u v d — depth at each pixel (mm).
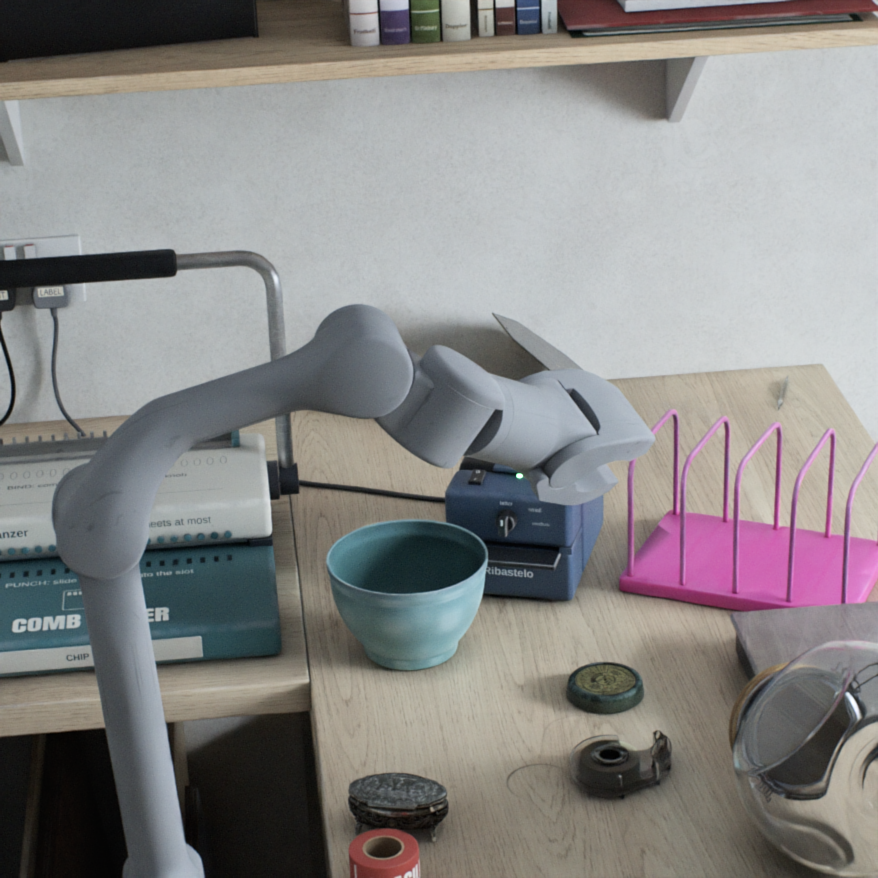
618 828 2109
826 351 3047
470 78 2849
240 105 2834
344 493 2751
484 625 2454
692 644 2402
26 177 2844
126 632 1753
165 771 1813
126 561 1709
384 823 2092
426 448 1720
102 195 2863
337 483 2776
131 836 1831
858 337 3043
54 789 2792
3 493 2553
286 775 3181
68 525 1692
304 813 3209
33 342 2932
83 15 2560
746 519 2652
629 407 1917
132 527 1700
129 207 2872
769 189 2947
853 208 2969
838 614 2350
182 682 2371
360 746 2249
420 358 1746
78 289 2900
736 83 2885
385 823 2092
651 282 2982
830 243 2985
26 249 2864
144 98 2818
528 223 2933
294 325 2958
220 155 2857
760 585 2474
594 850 2080
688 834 2097
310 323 2959
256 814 3202
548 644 2413
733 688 2321
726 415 2911
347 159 2875
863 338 3044
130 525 1699
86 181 2853
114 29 2574
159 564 2507
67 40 2567
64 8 2552
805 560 2521
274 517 2701
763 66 2880
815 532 2579
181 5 2582
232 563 2504
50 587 2470
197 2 2584
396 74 2528
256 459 2608
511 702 2312
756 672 2257
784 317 3021
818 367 3036
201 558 2516
